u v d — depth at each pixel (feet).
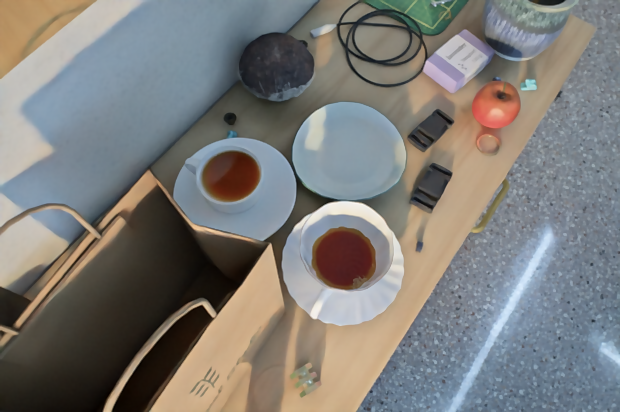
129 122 1.819
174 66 1.854
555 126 5.329
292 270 1.834
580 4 6.160
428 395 4.122
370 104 2.243
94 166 1.793
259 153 2.065
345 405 1.688
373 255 1.783
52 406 1.361
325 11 2.489
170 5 1.654
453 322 4.391
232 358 1.358
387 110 2.229
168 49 1.772
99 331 1.414
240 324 1.248
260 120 2.194
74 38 1.399
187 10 1.739
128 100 1.747
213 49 2.001
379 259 1.743
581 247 4.722
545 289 4.536
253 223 1.944
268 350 1.763
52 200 1.704
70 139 1.615
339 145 2.121
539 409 4.079
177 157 2.103
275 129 2.174
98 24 1.444
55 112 1.495
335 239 1.808
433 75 2.278
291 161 2.022
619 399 4.111
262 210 1.974
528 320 4.409
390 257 1.637
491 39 2.307
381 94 2.268
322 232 1.805
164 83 1.861
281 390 1.706
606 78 5.639
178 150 2.118
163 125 2.008
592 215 4.872
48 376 1.273
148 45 1.674
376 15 2.482
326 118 2.160
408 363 4.232
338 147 2.116
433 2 2.469
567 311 4.448
